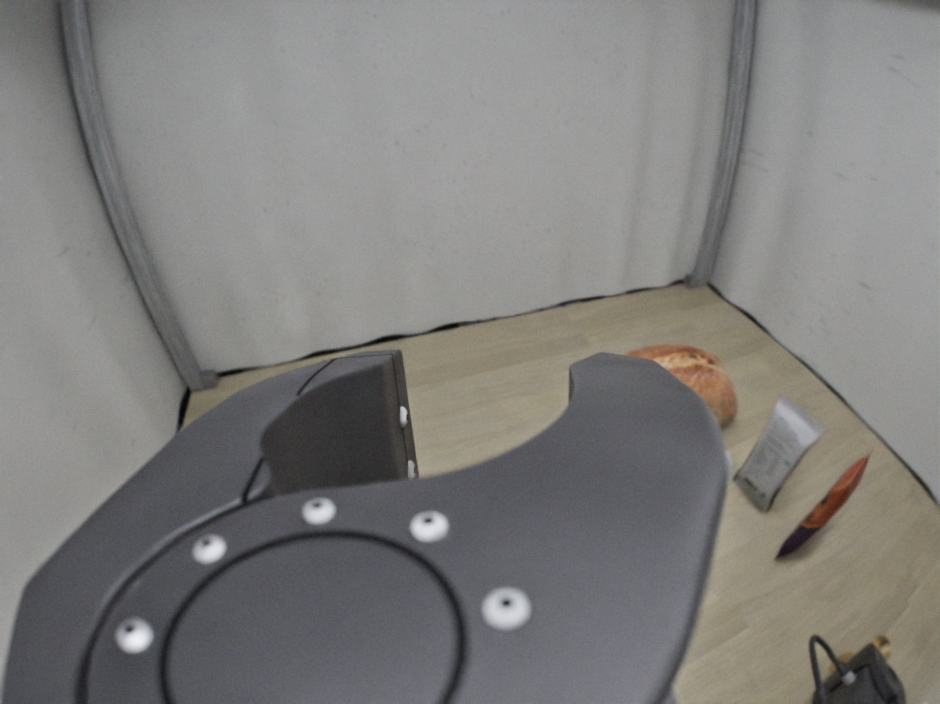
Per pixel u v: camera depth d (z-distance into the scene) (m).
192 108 0.545
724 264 0.974
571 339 0.882
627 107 0.742
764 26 0.621
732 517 0.533
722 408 0.624
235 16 0.491
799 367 0.768
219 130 0.582
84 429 0.445
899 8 0.322
